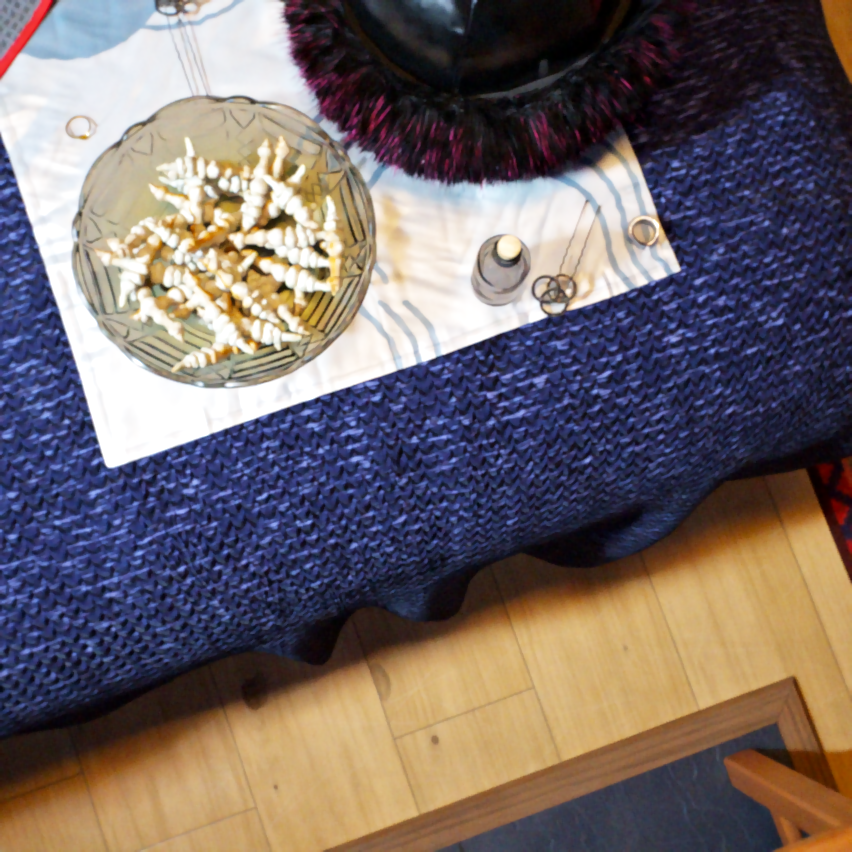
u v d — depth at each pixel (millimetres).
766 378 876
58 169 859
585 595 1456
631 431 869
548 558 1273
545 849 1404
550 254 862
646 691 1443
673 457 895
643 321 858
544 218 865
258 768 1417
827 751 1439
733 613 1458
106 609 839
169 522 832
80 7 876
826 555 1471
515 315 854
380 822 1413
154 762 1414
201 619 864
